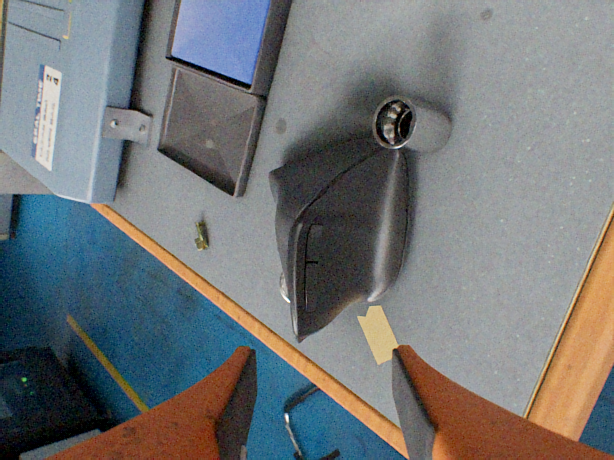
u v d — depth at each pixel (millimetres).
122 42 424
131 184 468
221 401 93
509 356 234
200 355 1876
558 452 72
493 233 237
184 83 400
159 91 431
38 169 478
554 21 217
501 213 234
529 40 224
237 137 358
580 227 212
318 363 315
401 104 243
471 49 242
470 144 244
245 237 359
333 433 1442
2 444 2014
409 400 99
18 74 506
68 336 2686
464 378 249
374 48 280
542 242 222
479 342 243
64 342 2723
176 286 1974
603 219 206
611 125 204
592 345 210
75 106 431
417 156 263
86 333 2536
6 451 2031
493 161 236
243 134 353
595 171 208
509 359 234
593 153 208
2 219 3078
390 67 273
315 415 1488
